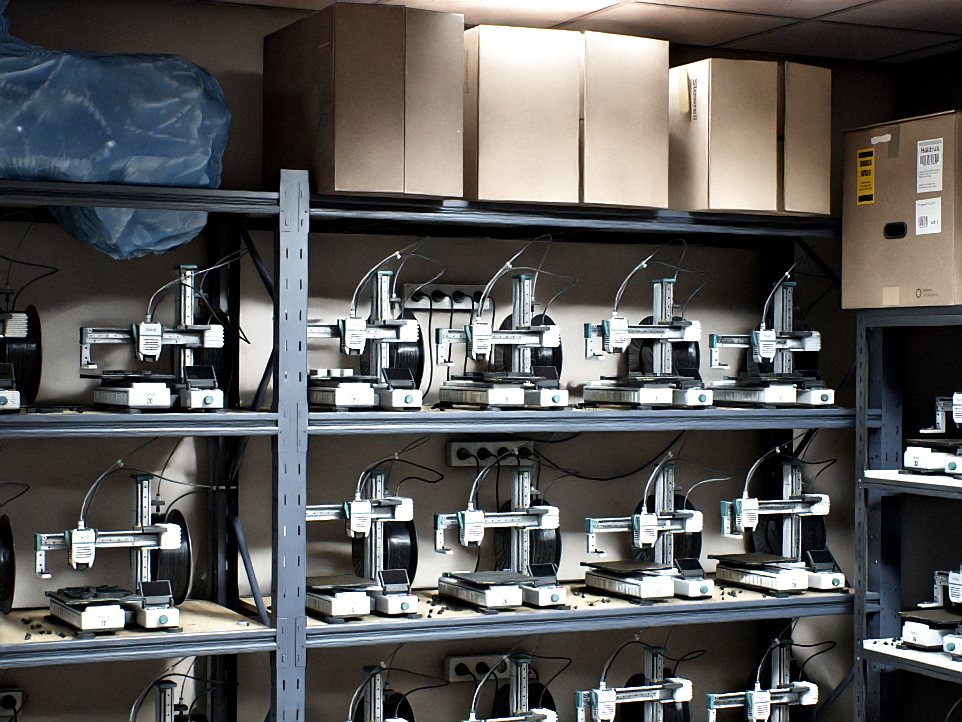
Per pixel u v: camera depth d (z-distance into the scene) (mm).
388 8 4381
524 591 4847
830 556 5239
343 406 4533
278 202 4409
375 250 5214
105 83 4186
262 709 5078
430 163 4452
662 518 5109
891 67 5978
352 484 5188
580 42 4684
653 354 5173
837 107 5888
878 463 5182
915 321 4769
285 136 4675
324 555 5153
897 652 4834
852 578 5922
